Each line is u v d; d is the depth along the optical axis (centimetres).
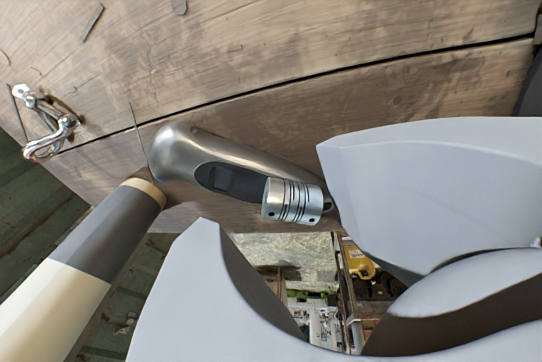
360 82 8.4
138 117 11.8
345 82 8.5
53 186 101.1
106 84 10.3
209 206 18.1
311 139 11.0
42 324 7.6
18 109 12.7
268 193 8.5
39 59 9.5
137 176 16.5
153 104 10.9
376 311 189.5
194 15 7.4
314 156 11.9
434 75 7.5
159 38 8.2
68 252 10.3
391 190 5.1
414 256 5.5
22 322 7.1
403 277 6.8
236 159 10.0
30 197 88.8
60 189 105.1
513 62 6.4
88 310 9.8
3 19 8.0
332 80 8.5
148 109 11.2
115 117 12.0
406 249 5.8
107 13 7.6
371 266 123.1
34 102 10.4
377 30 6.9
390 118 9.3
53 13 7.7
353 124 9.9
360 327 98.9
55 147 13.5
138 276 133.8
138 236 14.5
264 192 10.4
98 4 7.4
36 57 9.4
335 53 7.7
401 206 5.1
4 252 75.6
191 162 10.1
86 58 9.3
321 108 9.6
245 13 7.2
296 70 8.5
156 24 7.8
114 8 7.4
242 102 10.0
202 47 8.3
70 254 10.2
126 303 116.6
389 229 6.1
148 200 16.0
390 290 209.8
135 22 7.8
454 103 8.1
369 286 221.9
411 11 6.2
